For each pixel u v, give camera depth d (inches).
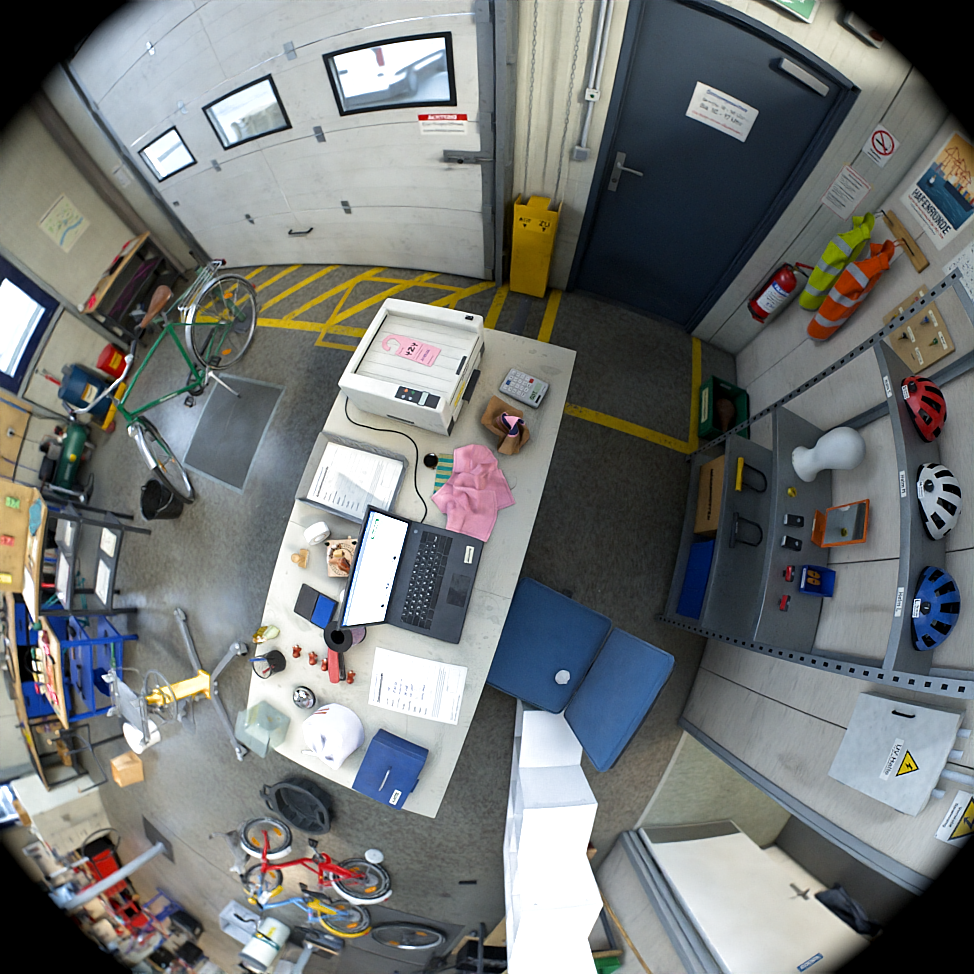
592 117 34.43
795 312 50.79
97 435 80.91
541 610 49.55
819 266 34.18
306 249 82.75
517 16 16.49
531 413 43.81
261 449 75.81
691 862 34.73
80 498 69.34
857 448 26.98
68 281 46.52
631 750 58.28
